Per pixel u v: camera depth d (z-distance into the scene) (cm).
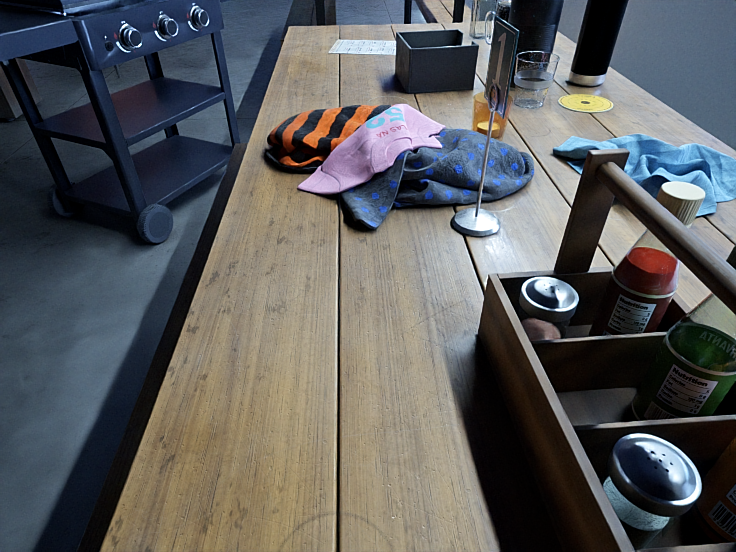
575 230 41.9
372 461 38.7
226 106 218.4
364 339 49.1
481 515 35.4
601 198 40.2
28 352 151.1
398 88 109.3
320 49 135.1
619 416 40.9
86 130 181.1
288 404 43.0
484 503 36.1
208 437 40.6
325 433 40.7
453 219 65.4
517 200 70.3
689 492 27.7
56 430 129.5
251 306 53.1
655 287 38.9
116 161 175.6
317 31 151.2
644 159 72.2
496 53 53.8
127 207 192.1
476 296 54.0
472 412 42.2
